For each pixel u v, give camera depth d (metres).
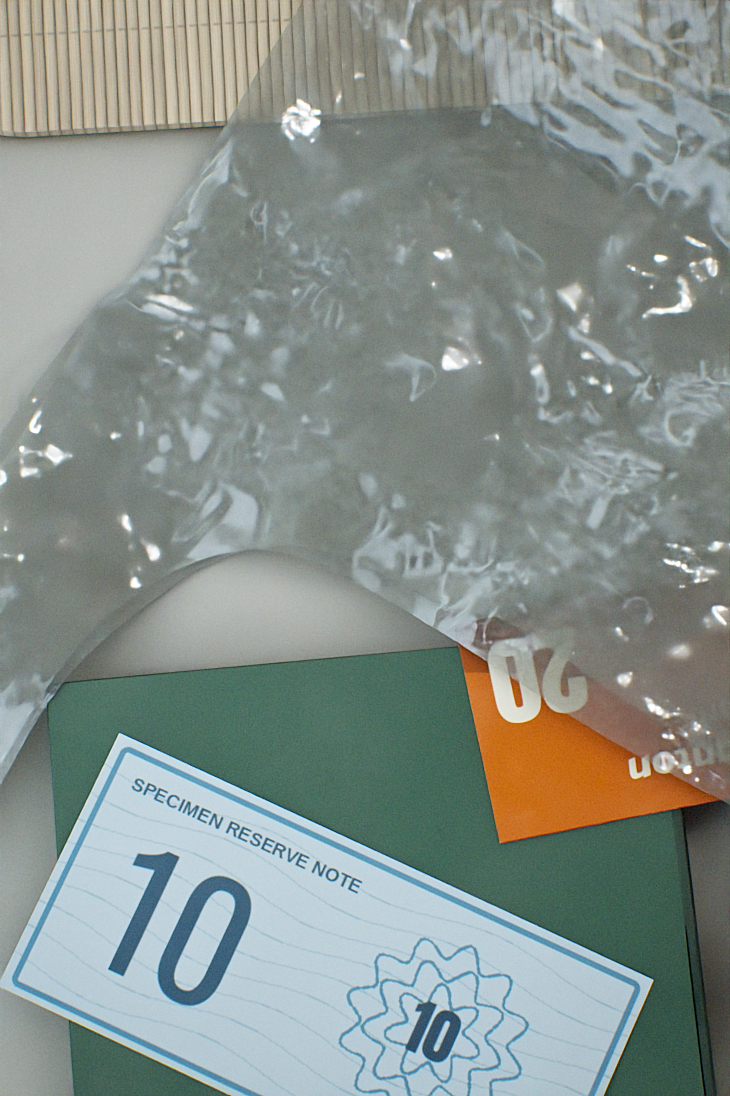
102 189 0.817
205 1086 0.757
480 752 0.773
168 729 0.775
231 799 0.771
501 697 0.775
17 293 0.812
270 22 0.822
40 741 0.788
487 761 0.772
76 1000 0.761
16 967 0.762
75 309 0.811
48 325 0.810
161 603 0.795
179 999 0.761
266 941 0.764
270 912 0.765
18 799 0.785
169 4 0.823
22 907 0.779
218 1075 0.757
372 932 0.764
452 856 0.768
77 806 0.771
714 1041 0.772
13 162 0.819
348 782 0.772
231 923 0.764
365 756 0.773
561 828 0.769
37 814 0.784
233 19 0.822
